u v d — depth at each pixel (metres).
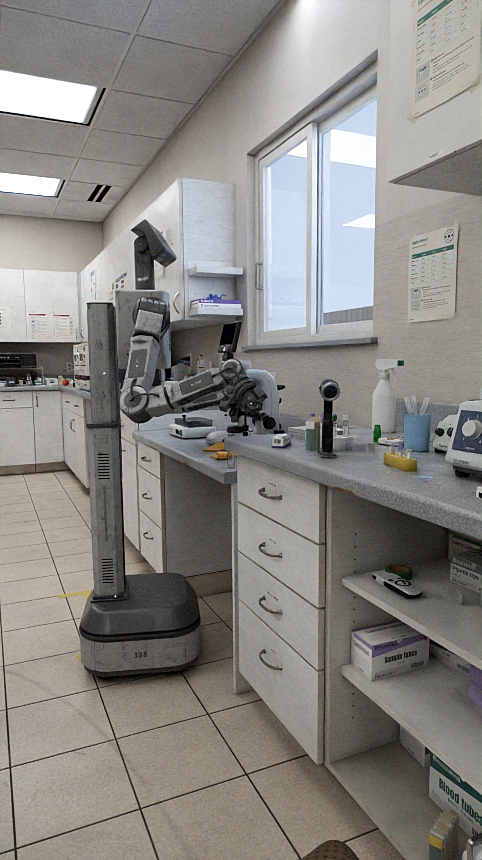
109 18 2.661
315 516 1.392
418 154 1.399
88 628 2.025
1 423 5.750
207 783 1.555
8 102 3.530
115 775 1.589
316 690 1.436
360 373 2.206
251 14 2.642
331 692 1.421
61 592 2.865
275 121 2.704
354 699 1.453
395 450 1.501
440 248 1.785
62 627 2.484
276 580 1.607
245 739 1.734
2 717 1.855
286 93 2.596
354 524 1.395
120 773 1.596
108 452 2.060
